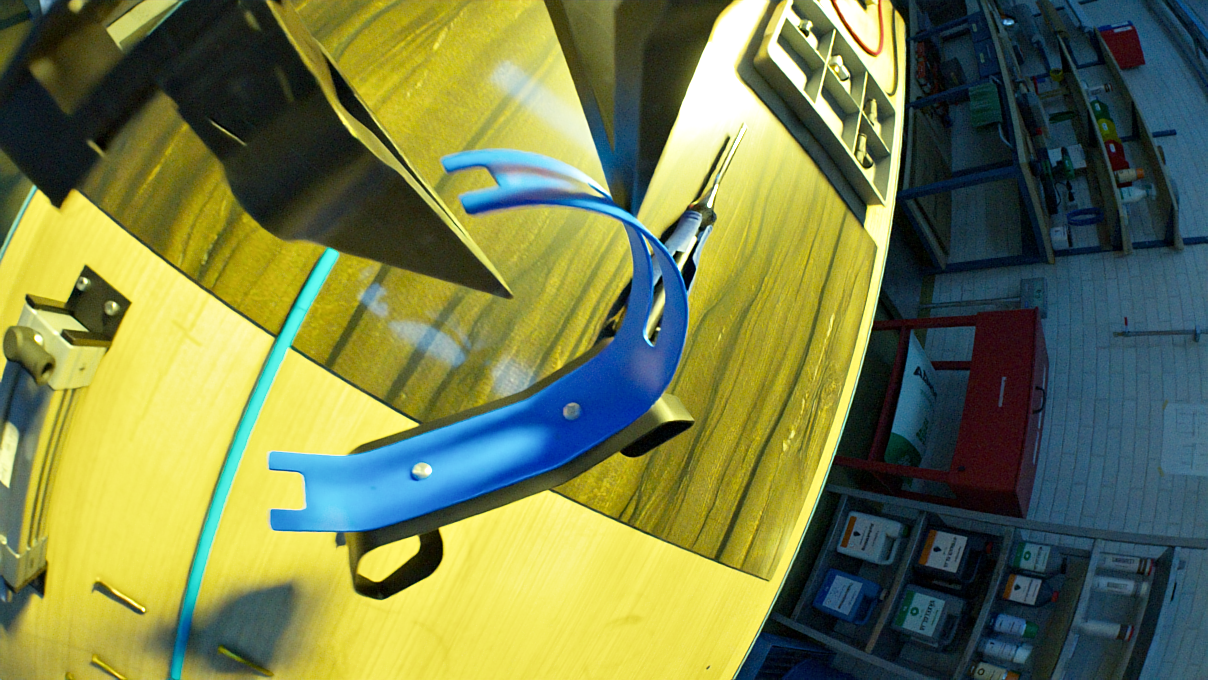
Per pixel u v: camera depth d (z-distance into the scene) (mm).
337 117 53
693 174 366
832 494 1894
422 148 265
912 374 1743
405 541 258
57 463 142
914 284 2194
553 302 306
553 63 308
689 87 92
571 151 314
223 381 212
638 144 100
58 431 139
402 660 251
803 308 429
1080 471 1165
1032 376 1198
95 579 151
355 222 73
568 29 94
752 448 392
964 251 2182
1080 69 1584
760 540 400
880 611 1660
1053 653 890
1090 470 1123
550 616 302
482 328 284
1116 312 1217
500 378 289
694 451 360
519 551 293
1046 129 1658
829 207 461
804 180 441
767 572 406
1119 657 617
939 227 2122
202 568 192
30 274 141
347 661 234
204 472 203
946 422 1878
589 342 318
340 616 235
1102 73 1402
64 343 129
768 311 404
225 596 201
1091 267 1400
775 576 415
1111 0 1220
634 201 119
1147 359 1006
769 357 403
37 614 120
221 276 210
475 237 282
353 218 72
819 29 483
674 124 100
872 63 568
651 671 343
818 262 445
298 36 53
